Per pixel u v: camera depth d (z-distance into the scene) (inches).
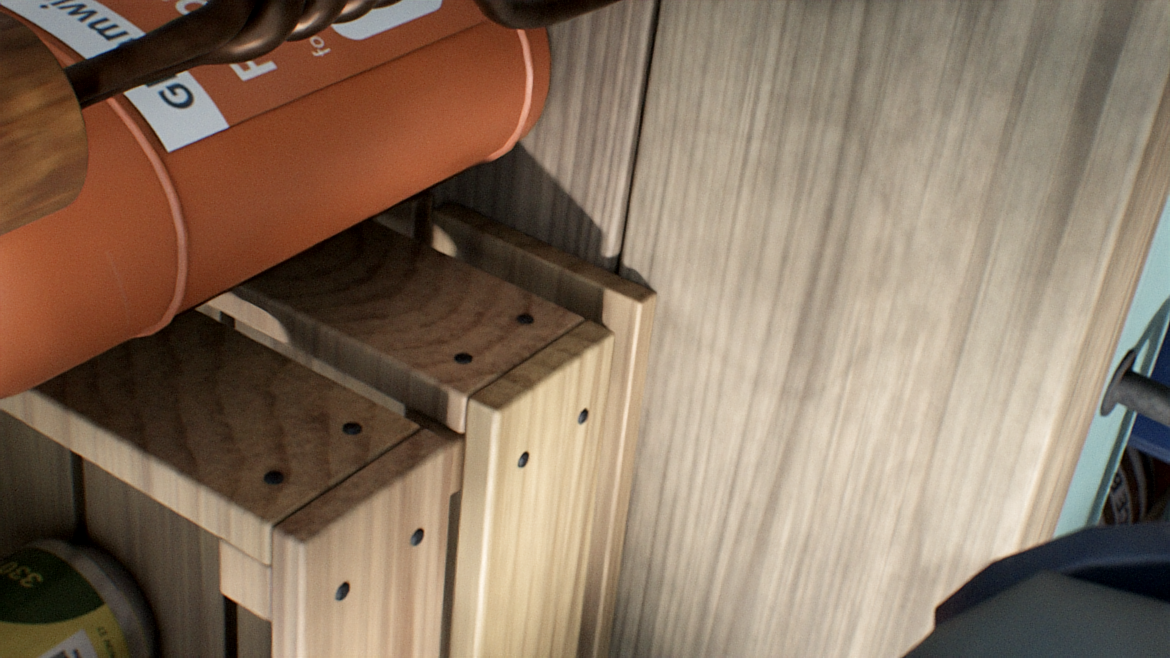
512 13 13.53
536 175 17.76
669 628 19.19
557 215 17.81
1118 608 2.47
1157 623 2.44
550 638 18.08
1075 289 14.88
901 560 17.04
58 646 22.84
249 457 14.44
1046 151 14.54
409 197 16.69
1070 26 14.01
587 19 16.66
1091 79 14.09
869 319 16.17
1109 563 2.63
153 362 15.42
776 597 18.14
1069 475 17.08
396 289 16.91
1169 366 44.52
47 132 8.48
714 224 16.74
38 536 25.24
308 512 13.93
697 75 16.20
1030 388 15.49
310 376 15.52
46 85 8.49
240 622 23.21
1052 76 14.26
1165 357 44.84
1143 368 22.21
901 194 15.47
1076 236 14.69
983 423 15.91
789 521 17.64
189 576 23.46
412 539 14.93
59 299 12.59
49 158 8.52
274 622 14.19
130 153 13.13
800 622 18.08
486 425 15.51
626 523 18.94
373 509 14.25
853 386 16.56
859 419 16.67
